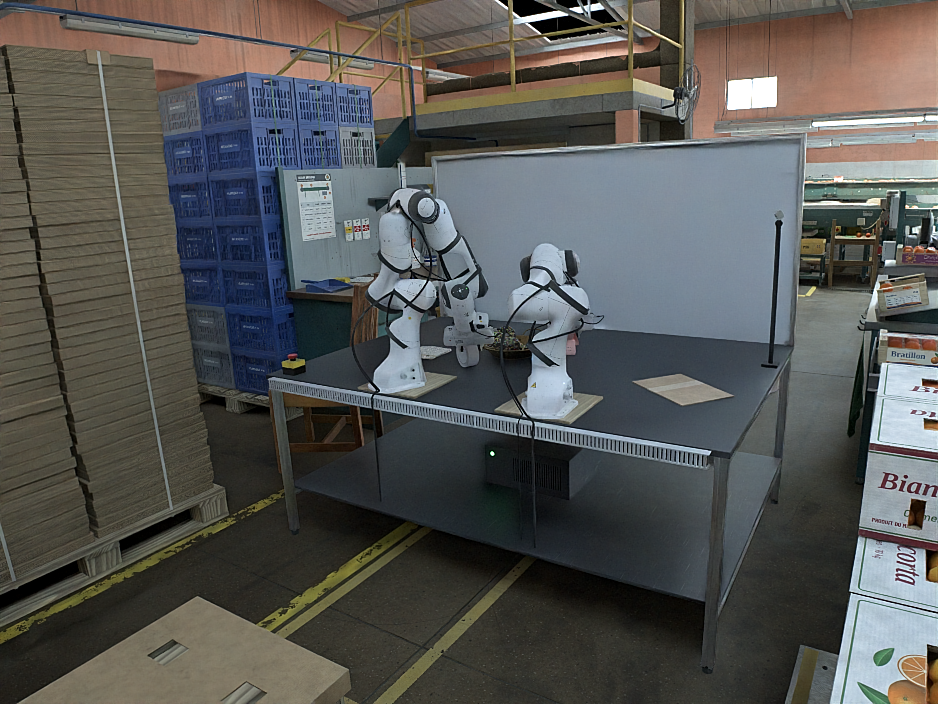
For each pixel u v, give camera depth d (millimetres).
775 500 2959
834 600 2266
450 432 3407
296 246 4222
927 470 1149
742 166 2751
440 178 3568
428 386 2443
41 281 2386
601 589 2420
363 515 3059
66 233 2403
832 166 13494
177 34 6004
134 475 2731
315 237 4349
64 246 2404
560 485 2630
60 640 2228
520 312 2087
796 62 13398
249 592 2492
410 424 3547
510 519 2503
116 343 2623
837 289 8171
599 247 3178
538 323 3454
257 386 4600
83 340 2507
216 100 4024
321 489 2823
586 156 3106
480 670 2041
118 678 1636
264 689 1593
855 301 7339
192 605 1938
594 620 2249
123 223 2564
